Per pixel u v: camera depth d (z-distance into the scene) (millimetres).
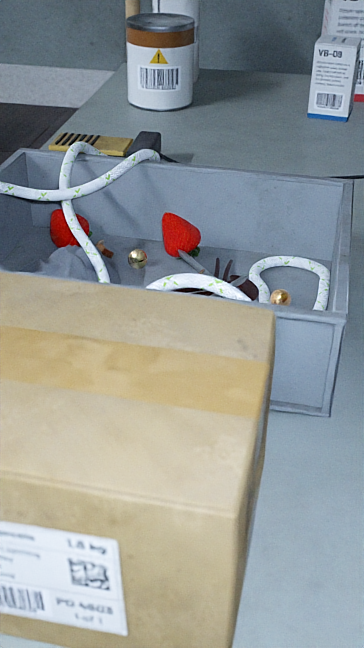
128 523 328
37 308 439
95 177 752
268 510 479
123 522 328
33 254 747
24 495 333
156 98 1160
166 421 356
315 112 1152
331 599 424
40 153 751
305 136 1087
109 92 1256
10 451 337
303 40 1421
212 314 438
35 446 340
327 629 407
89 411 361
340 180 703
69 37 1497
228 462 334
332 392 534
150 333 420
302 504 484
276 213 731
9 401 366
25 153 754
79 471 327
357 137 1087
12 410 361
